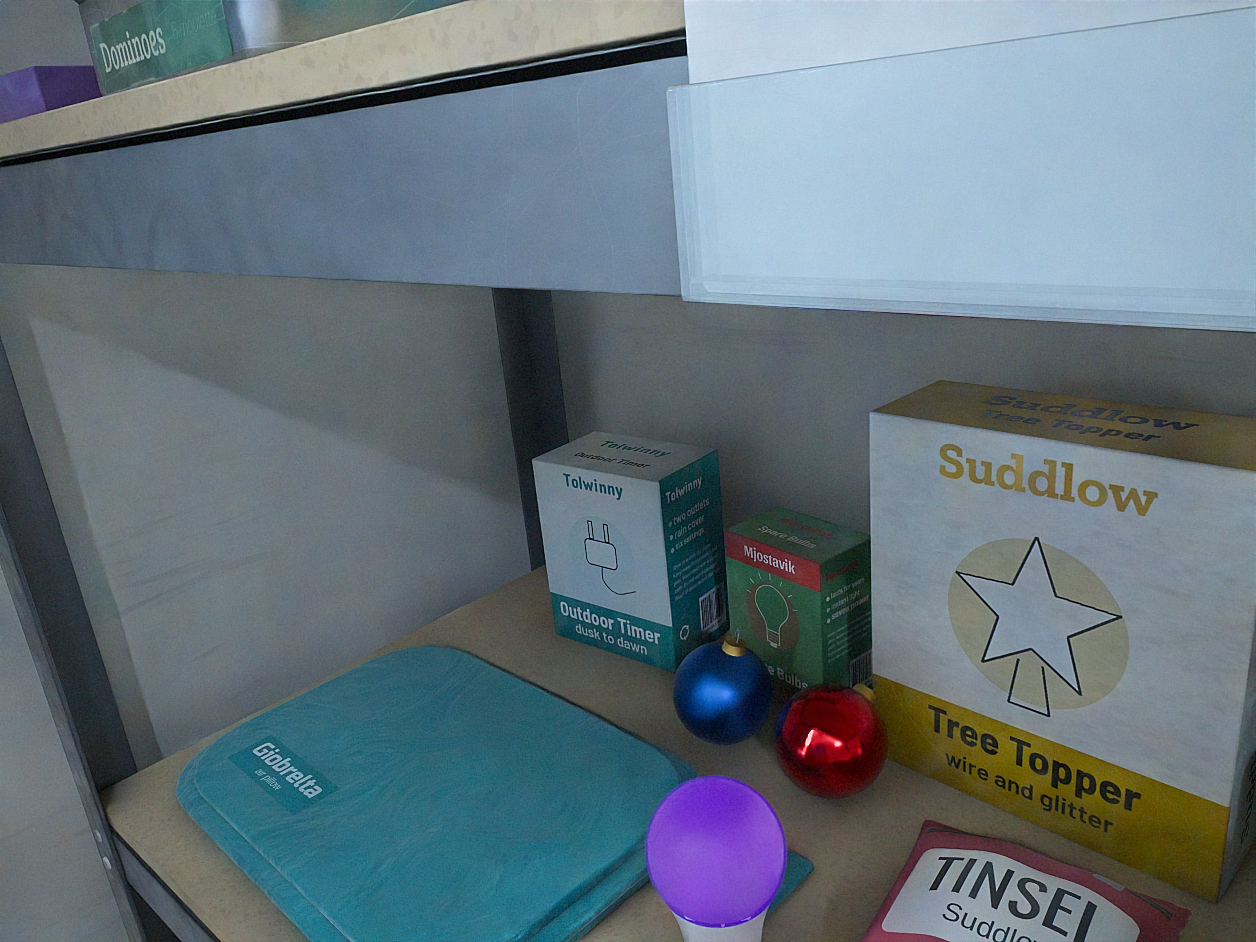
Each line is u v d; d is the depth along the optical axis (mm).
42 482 581
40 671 590
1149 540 431
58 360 615
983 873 430
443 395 843
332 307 751
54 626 598
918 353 649
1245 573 406
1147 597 439
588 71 158
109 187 303
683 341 787
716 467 706
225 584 722
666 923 482
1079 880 428
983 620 506
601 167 162
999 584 493
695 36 136
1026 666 496
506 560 929
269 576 748
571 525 719
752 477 781
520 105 171
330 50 207
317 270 234
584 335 863
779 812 551
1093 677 470
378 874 504
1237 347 521
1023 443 461
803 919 476
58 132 322
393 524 826
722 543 727
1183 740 447
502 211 182
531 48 167
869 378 680
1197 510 412
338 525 786
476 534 896
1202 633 426
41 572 588
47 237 355
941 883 431
